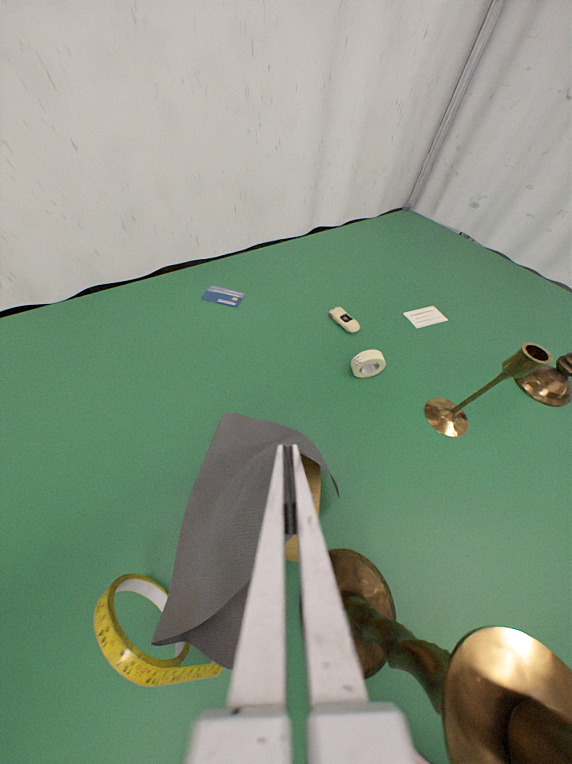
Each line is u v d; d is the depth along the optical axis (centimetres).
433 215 83.9
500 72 59.8
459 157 72.4
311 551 6.7
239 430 35.8
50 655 22.8
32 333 43.8
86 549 27.3
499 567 29.2
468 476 35.1
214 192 51.5
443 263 68.3
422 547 29.8
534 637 25.9
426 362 46.9
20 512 28.8
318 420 38.3
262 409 38.7
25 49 29.3
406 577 28.0
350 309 54.1
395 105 60.1
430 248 72.7
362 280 60.7
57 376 39.3
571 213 59.7
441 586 27.8
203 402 38.6
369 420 39.0
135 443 34.2
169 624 20.9
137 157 42.1
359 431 37.8
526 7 53.4
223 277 57.2
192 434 35.6
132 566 26.8
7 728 20.3
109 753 20.0
